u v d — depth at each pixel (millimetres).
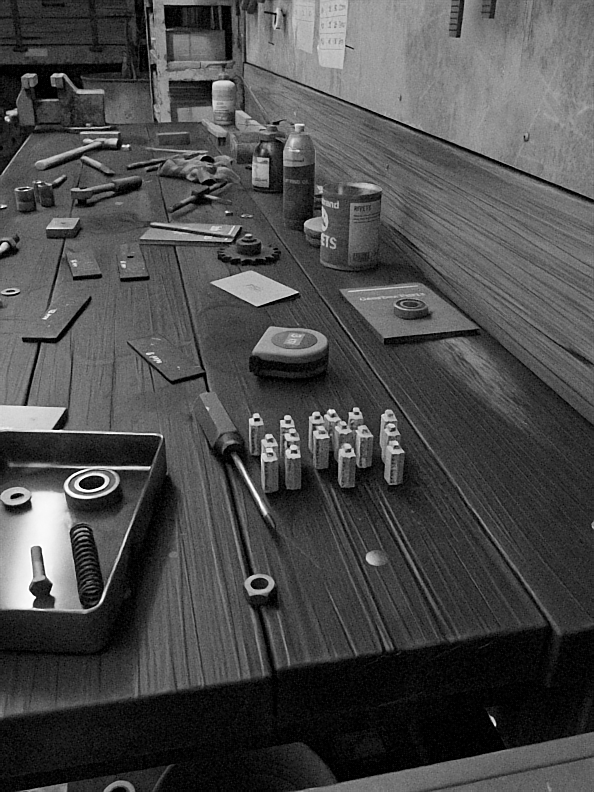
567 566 503
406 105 1066
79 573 466
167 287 1003
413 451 633
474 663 456
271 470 559
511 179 780
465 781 307
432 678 454
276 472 563
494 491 582
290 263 1103
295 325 885
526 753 318
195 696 412
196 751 581
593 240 648
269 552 513
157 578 489
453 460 622
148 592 477
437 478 597
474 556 511
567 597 476
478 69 838
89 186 1576
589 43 633
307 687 434
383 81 1151
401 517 550
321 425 610
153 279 1032
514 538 530
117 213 1367
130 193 1518
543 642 462
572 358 698
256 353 739
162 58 2548
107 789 1043
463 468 611
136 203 1439
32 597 465
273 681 436
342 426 597
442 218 967
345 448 565
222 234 1187
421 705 614
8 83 5549
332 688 439
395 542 524
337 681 437
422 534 532
